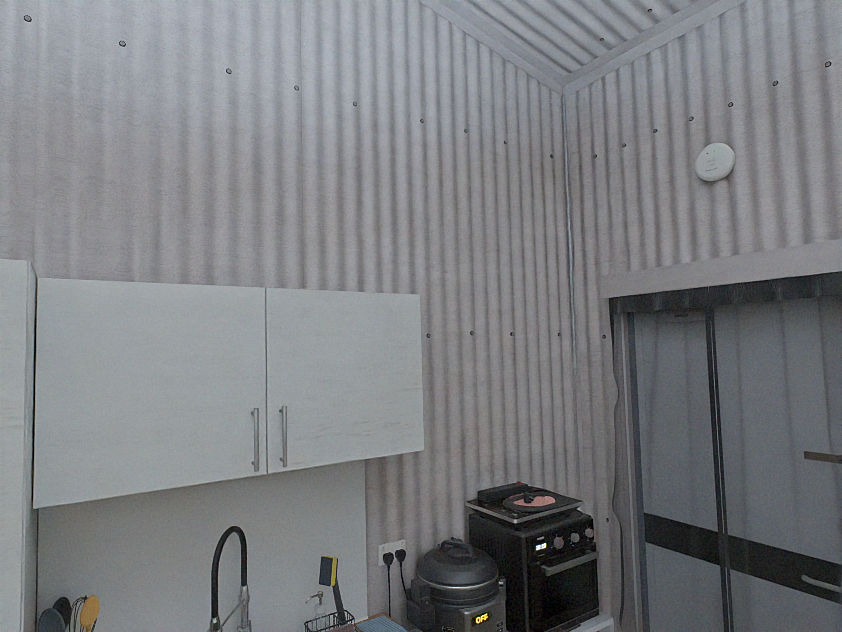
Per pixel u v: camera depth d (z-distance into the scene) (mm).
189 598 1556
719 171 1963
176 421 1287
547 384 2459
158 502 1527
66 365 1172
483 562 1809
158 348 1275
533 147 2527
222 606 1604
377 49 2078
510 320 2352
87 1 1527
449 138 2230
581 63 2470
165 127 1631
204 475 1313
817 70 1758
